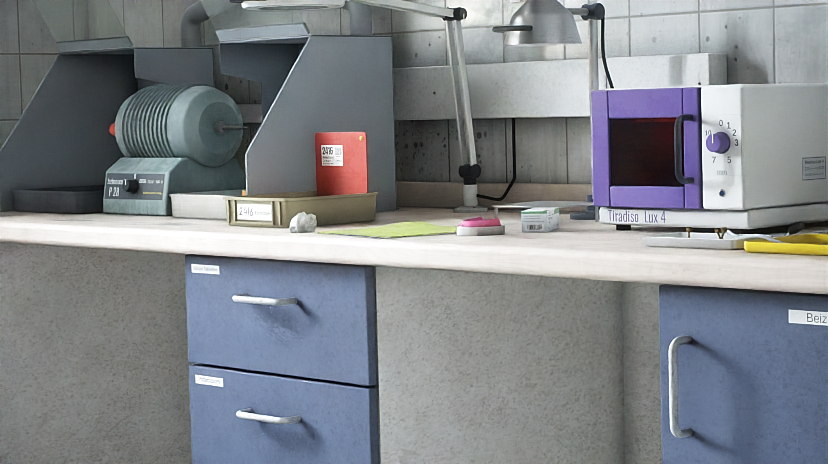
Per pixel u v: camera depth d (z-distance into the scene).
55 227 3.392
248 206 3.152
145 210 3.584
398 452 2.893
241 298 3.001
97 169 4.037
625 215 2.797
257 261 3.024
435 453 2.950
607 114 2.793
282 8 3.174
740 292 2.336
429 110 3.524
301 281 2.947
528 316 3.090
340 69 3.426
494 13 3.460
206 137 3.568
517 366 3.075
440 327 2.949
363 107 3.468
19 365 3.760
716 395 2.373
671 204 2.716
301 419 2.970
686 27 3.143
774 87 2.666
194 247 3.091
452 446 2.975
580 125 3.327
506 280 3.050
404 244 2.730
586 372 3.196
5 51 4.255
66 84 3.976
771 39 3.021
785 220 2.695
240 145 4.027
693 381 2.399
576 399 3.180
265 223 3.118
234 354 3.083
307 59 3.370
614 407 3.250
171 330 4.019
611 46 3.263
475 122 3.514
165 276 4.004
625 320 3.253
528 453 3.100
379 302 2.856
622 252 2.440
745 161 2.624
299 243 2.897
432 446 2.944
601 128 2.803
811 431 2.273
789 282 2.245
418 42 3.610
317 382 2.938
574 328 3.171
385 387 2.870
